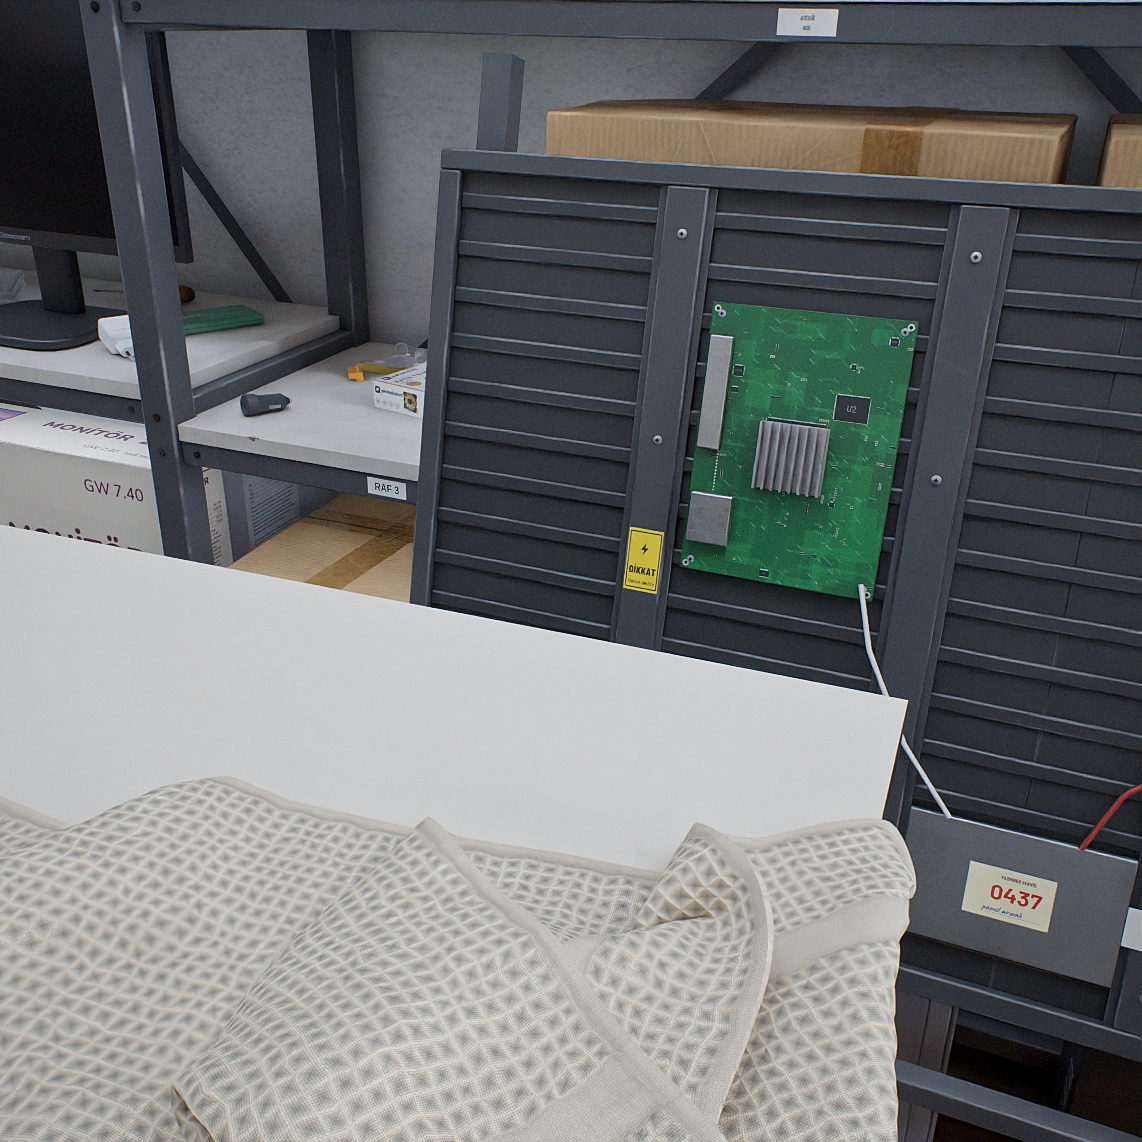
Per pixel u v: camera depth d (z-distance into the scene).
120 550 0.681
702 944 0.373
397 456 1.209
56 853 0.413
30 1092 0.335
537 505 0.969
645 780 0.486
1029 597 0.841
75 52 1.293
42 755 0.496
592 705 0.537
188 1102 0.309
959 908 0.890
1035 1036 1.121
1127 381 0.795
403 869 0.399
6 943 0.379
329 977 0.347
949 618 0.864
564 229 0.919
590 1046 0.331
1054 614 0.837
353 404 1.363
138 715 0.524
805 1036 0.352
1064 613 0.835
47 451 1.412
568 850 0.445
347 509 1.544
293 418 1.314
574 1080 0.324
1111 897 0.848
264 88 1.560
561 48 1.392
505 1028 0.335
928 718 0.882
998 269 0.805
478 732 0.516
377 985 0.340
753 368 0.876
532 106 1.432
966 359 0.821
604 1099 0.317
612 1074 0.323
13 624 0.599
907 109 1.166
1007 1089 1.218
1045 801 0.862
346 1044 0.313
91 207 1.366
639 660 0.575
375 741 0.508
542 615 0.981
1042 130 0.972
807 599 0.900
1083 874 0.852
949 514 0.843
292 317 1.569
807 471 0.872
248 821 0.449
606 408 0.929
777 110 1.139
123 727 0.516
